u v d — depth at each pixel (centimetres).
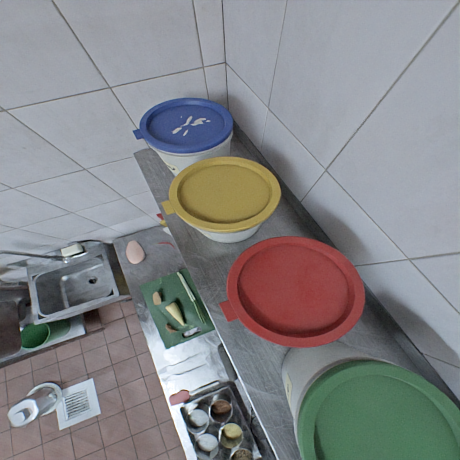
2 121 37.8
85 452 135.4
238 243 43.1
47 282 104.4
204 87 44.7
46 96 36.4
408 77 15.9
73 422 141.6
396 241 25.1
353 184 26.7
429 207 19.4
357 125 21.9
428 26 13.6
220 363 81.7
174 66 38.8
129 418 142.1
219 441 72.3
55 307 101.3
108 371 153.2
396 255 26.2
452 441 19.7
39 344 134.0
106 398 146.7
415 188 19.7
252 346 35.6
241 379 33.7
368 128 21.0
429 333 27.9
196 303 88.5
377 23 15.9
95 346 159.8
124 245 102.0
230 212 29.9
